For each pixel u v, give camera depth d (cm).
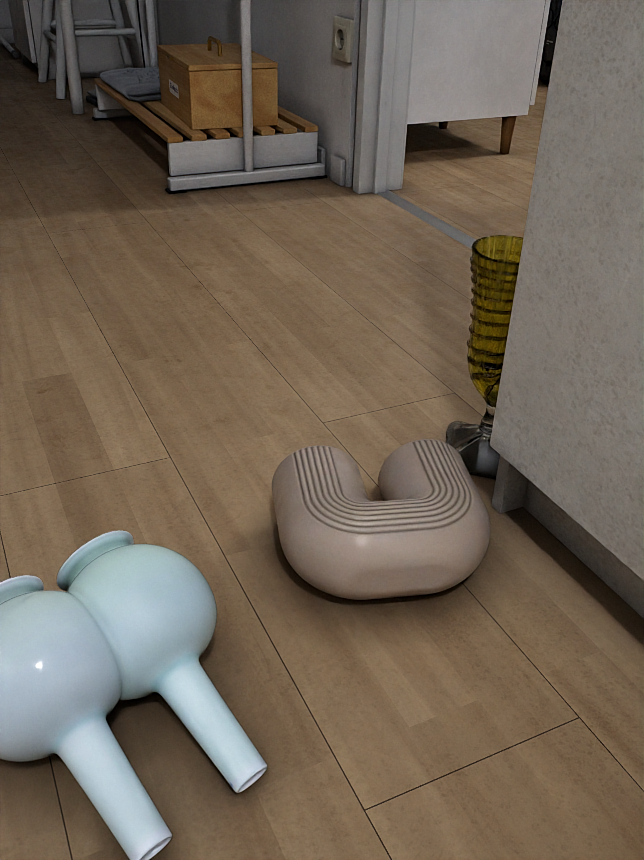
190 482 89.7
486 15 191.9
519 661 69.6
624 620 74.0
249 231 159.0
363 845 55.5
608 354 64.5
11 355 113.2
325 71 183.9
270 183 186.9
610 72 58.4
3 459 92.3
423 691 66.6
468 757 61.5
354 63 172.5
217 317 125.6
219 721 58.6
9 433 96.8
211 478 90.4
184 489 88.6
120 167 194.3
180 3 264.4
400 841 55.8
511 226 166.3
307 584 76.7
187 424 99.6
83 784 54.5
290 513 73.9
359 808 57.8
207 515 84.9
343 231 160.7
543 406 73.2
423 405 105.1
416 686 67.0
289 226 162.2
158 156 203.7
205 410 102.5
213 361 113.5
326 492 73.9
